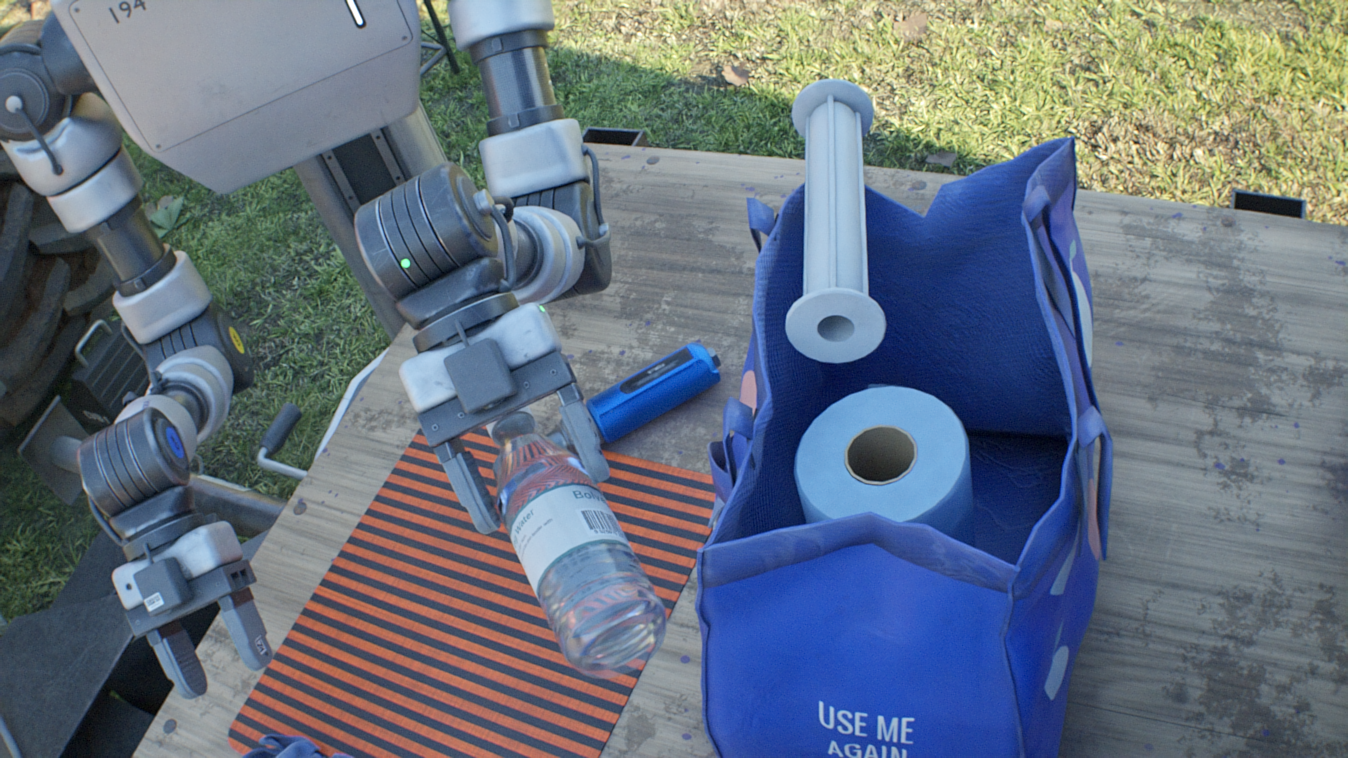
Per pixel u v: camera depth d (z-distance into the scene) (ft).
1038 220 2.388
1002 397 3.010
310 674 3.213
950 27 7.538
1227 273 3.332
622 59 8.303
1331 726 2.401
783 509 2.943
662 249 3.998
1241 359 3.123
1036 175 2.360
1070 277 2.295
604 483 3.405
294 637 3.311
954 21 7.684
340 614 3.326
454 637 3.184
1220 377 3.105
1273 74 6.587
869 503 2.126
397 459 3.673
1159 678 2.610
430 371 2.348
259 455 4.670
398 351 3.997
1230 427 2.994
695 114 7.649
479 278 2.358
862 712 2.218
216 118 3.324
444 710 3.039
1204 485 2.906
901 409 2.244
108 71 3.111
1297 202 3.516
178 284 3.637
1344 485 2.783
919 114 7.091
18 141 3.225
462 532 3.415
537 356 2.354
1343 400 2.943
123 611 3.887
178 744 3.161
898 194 3.894
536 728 2.943
